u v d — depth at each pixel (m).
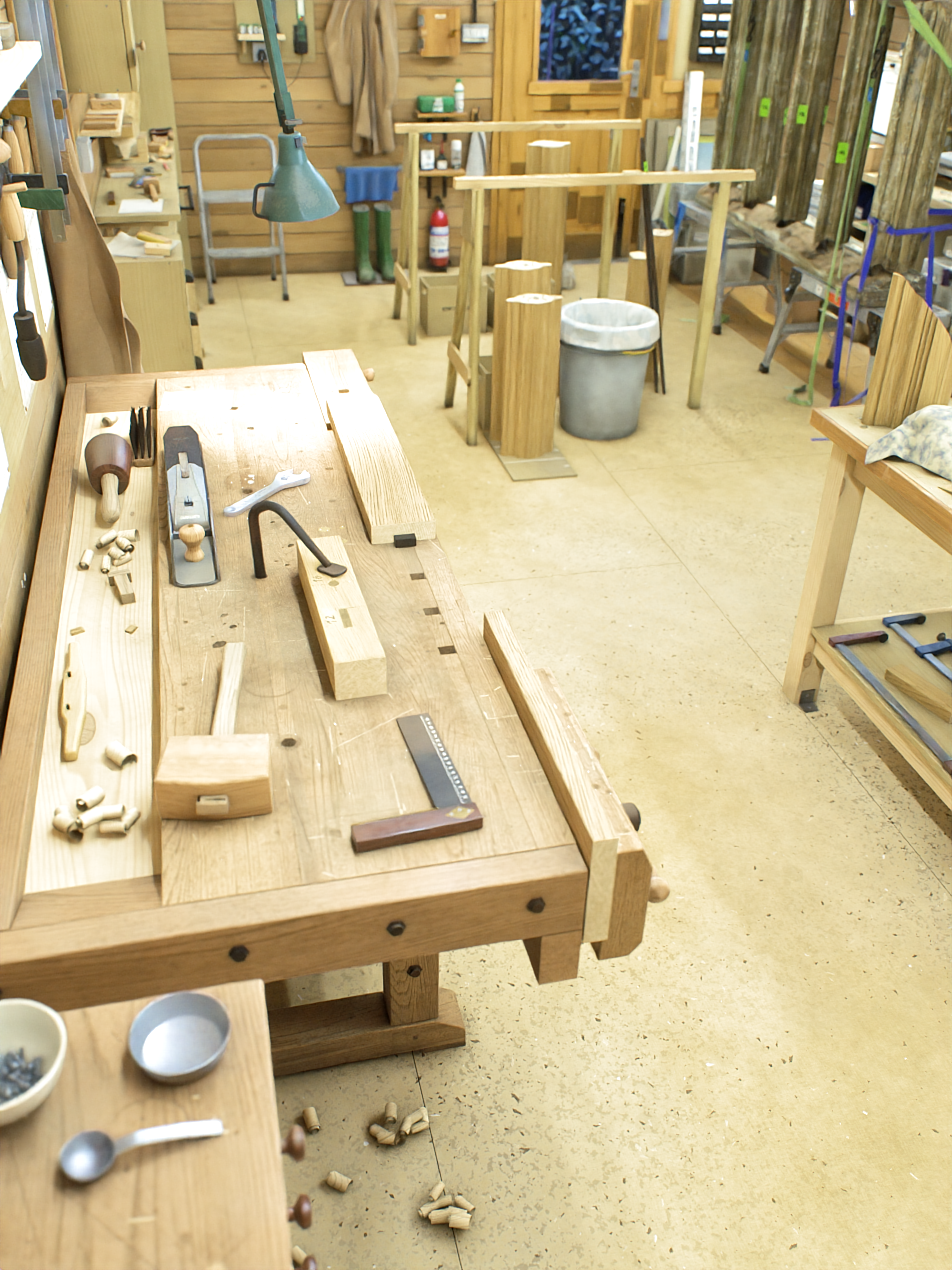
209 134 6.055
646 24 6.255
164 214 4.008
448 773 1.386
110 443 2.128
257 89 5.992
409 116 6.235
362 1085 2.028
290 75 5.993
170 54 5.820
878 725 2.686
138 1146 0.948
